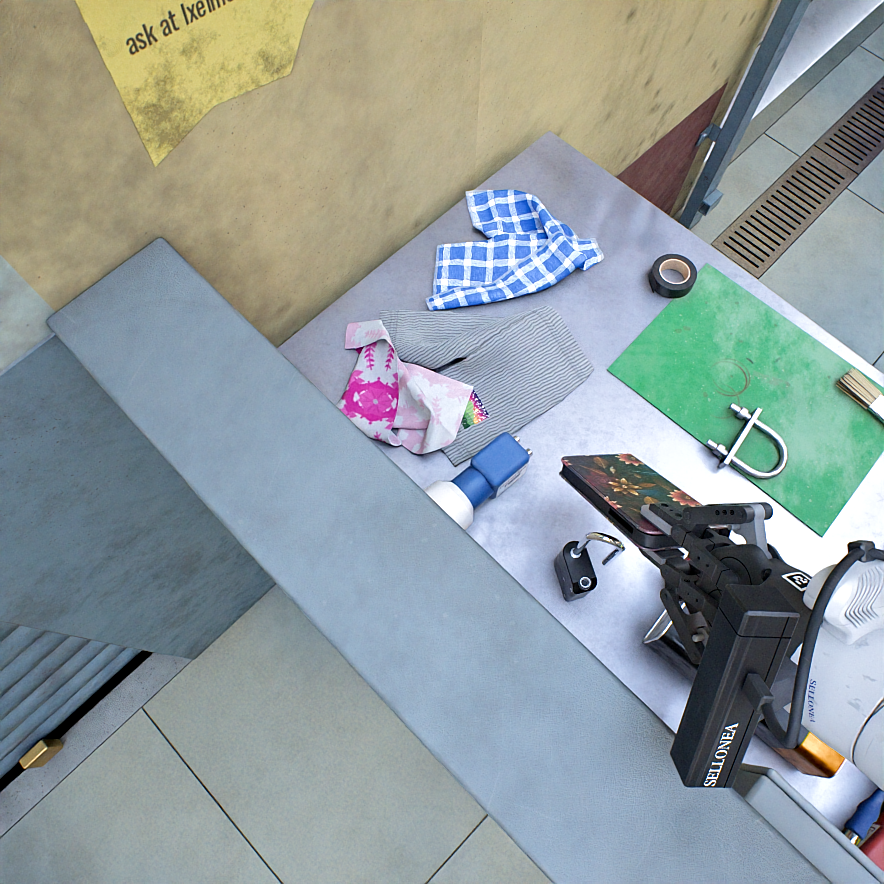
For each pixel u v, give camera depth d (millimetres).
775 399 784
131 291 559
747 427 754
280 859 1290
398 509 490
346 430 513
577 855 409
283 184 655
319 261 787
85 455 706
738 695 351
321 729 1377
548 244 835
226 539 1124
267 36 523
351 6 564
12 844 1295
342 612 464
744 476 750
